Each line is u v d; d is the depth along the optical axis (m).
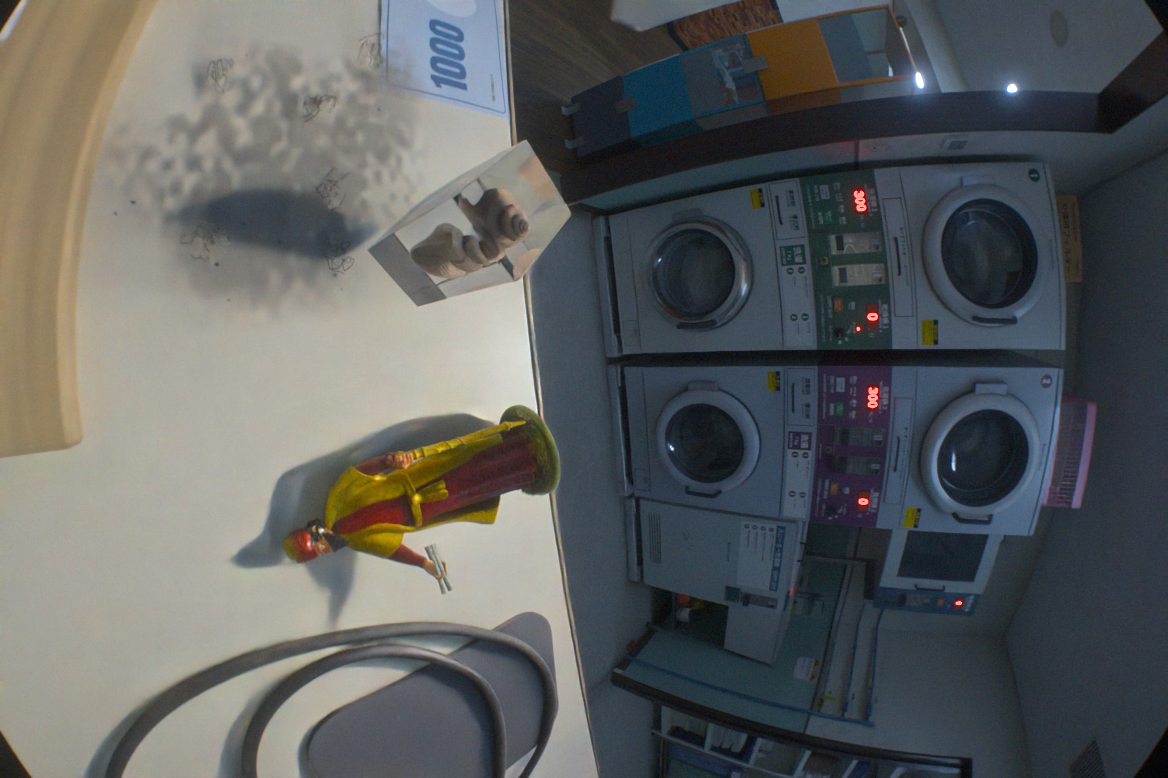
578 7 1.578
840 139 0.872
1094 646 0.469
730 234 1.303
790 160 1.074
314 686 0.100
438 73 0.141
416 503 0.124
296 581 0.103
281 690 0.086
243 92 0.079
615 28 1.888
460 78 0.150
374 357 0.132
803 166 1.117
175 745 0.051
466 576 0.163
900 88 0.812
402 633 0.128
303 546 0.099
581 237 1.628
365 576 0.125
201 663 0.069
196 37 0.059
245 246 0.091
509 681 0.177
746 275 1.303
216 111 0.073
